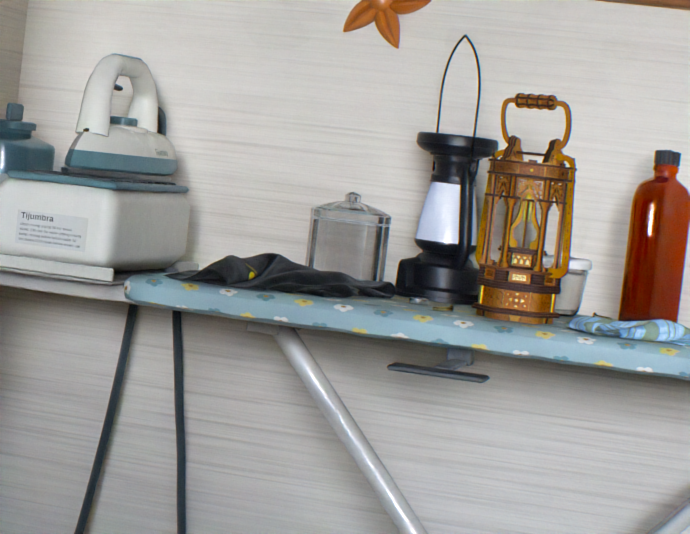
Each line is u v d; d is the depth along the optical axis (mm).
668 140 2327
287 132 2532
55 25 2668
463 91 2436
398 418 2469
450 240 2219
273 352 2539
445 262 2222
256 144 2549
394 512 2168
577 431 2373
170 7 2599
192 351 2585
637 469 2341
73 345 2656
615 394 2354
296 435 2526
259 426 2546
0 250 2233
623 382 2350
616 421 2353
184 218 2401
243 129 2557
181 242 2401
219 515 2568
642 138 2341
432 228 2229
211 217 2575
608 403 2357
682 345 1918
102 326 2638
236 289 2072
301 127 2524
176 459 2594
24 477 2685
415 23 2461
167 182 2384
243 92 2557
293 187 2529
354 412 2494
